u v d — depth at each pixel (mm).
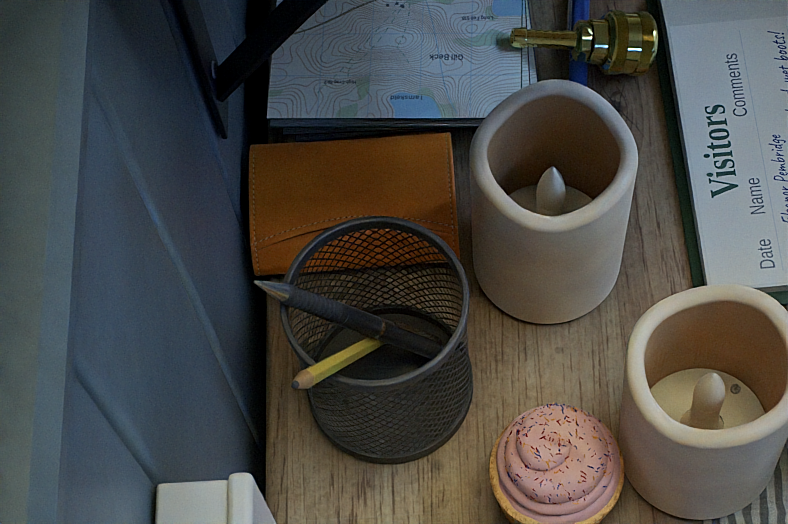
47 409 313
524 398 673
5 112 337
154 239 497
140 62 490
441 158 694
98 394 416
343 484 661
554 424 608
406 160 694
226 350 635
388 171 692
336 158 698
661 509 641
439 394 611
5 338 315
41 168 332
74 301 335
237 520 461
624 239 655
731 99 716
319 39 727
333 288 647
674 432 556
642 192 712
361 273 703
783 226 689
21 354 314
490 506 653
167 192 524
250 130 747
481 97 708
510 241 615
